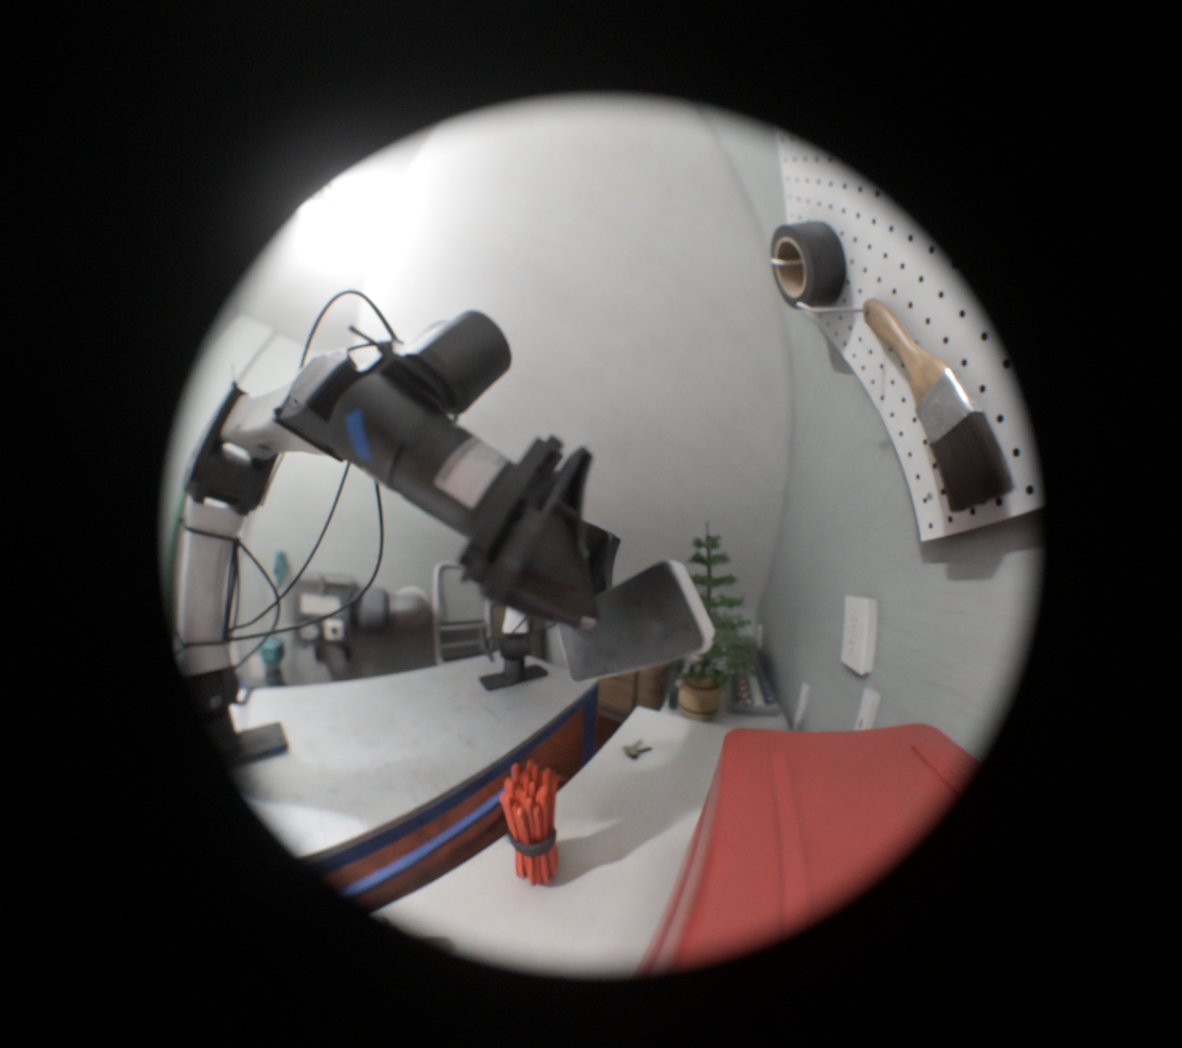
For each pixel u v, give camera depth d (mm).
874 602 151
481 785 166
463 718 278
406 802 81
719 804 55
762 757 78
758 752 84
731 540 770
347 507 713
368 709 190
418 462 76
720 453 543
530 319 400
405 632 949
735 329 296
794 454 426
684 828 105
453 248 219
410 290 308
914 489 79
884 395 87
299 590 359
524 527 93
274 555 347
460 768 166
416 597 922
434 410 83
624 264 255
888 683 93
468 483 89
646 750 255
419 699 285
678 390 458
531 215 168
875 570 159
